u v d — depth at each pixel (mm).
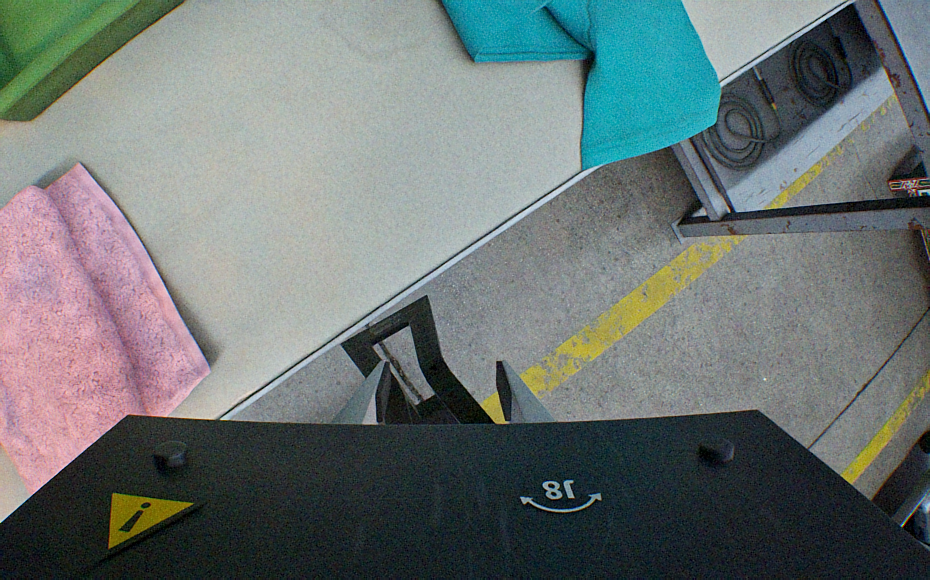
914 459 1773
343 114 329
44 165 292
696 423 93
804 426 1606
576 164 360
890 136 1620
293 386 1282
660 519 65
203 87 310
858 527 57
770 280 1530
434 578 56
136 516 62
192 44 306
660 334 1463
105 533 57
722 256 1488
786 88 1252
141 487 69
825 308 1588
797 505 65
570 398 1423
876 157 1607
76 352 257
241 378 328
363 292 339
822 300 1583
